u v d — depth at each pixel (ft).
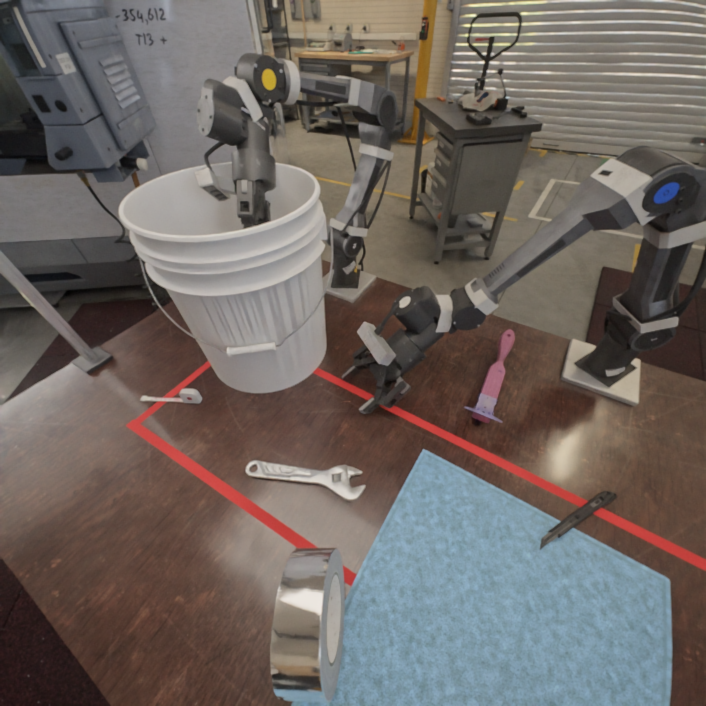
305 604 1.087
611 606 1.410
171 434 2.042
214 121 1.629
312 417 2.104
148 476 1.860
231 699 1.258
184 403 2.203
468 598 1.432
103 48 3.727
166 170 5.340
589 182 1.486
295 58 17.258
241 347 1.848
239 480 1.830
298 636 1.044
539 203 10.305
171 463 1.910
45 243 5.874
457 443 1.952
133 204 1.701
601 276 7.403
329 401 2.187
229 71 4.664
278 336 1.907
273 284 1.608
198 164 5.333
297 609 1.081
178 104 4.832
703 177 1.270
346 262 2.822
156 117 4.901
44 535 1.669
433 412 2.107
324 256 8.428
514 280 1.678
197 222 2.129
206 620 1.416
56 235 5.802
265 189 1.958
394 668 1.291
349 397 2.205
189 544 1.616
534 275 7.614
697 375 5.408
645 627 1.364
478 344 2.518
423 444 1.955
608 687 1.250
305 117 16.479
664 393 2.166
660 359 5.662
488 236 7.942
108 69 3.756
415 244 8.741
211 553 1.587
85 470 1.896
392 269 7.932
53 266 6.203
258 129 1.789
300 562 1.215
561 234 1.500
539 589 1.451
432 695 1.241
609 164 1.447
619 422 2.025
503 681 1.263
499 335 2.581
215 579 1.514
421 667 1.291
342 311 2.833
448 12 13.083
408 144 15.090
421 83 13.831
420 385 2.260
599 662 1.296
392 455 1.911
